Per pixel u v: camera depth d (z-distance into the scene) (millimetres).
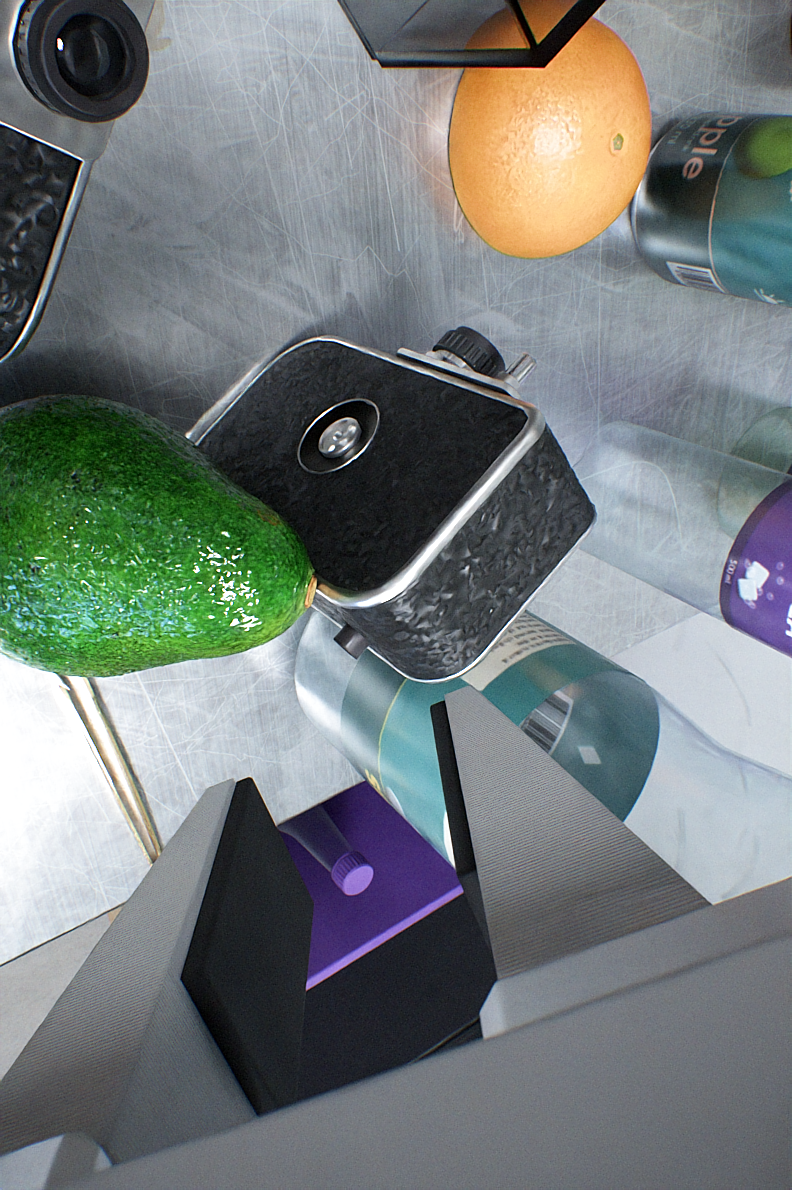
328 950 820
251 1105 77
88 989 74
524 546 249
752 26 383
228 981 77
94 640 232
